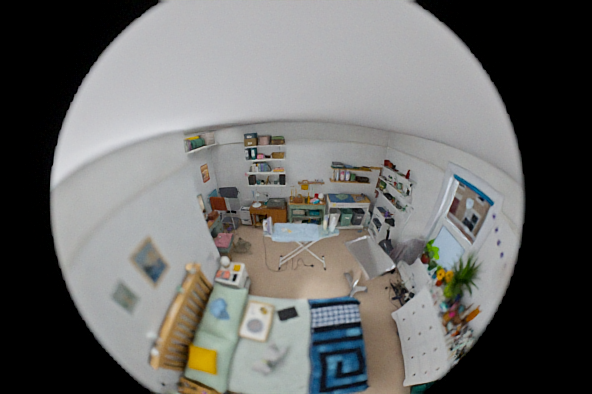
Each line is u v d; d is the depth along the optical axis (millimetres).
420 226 1855
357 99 412
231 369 681
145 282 674
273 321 1317
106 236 400
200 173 2917
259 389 486
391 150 2750
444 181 1284
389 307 1621
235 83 261
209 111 571
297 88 350
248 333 1129
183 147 1257
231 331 1078
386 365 690
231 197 3690
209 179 3307
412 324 943
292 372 718
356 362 708
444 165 1260
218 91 297
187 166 1355
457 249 1002
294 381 608
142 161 751
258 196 3505
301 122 2862
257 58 152
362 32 64
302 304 1515
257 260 2840
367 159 3119
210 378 451
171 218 1140
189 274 1247
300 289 2235
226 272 1880
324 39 97
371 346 1102
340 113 921
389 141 2775
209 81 210
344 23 57
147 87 116
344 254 2893
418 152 1848
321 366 756
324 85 305
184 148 1276
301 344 1038
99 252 306
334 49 118
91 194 288
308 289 2227
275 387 531
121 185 563
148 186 829
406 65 96
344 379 541
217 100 394
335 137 2958
